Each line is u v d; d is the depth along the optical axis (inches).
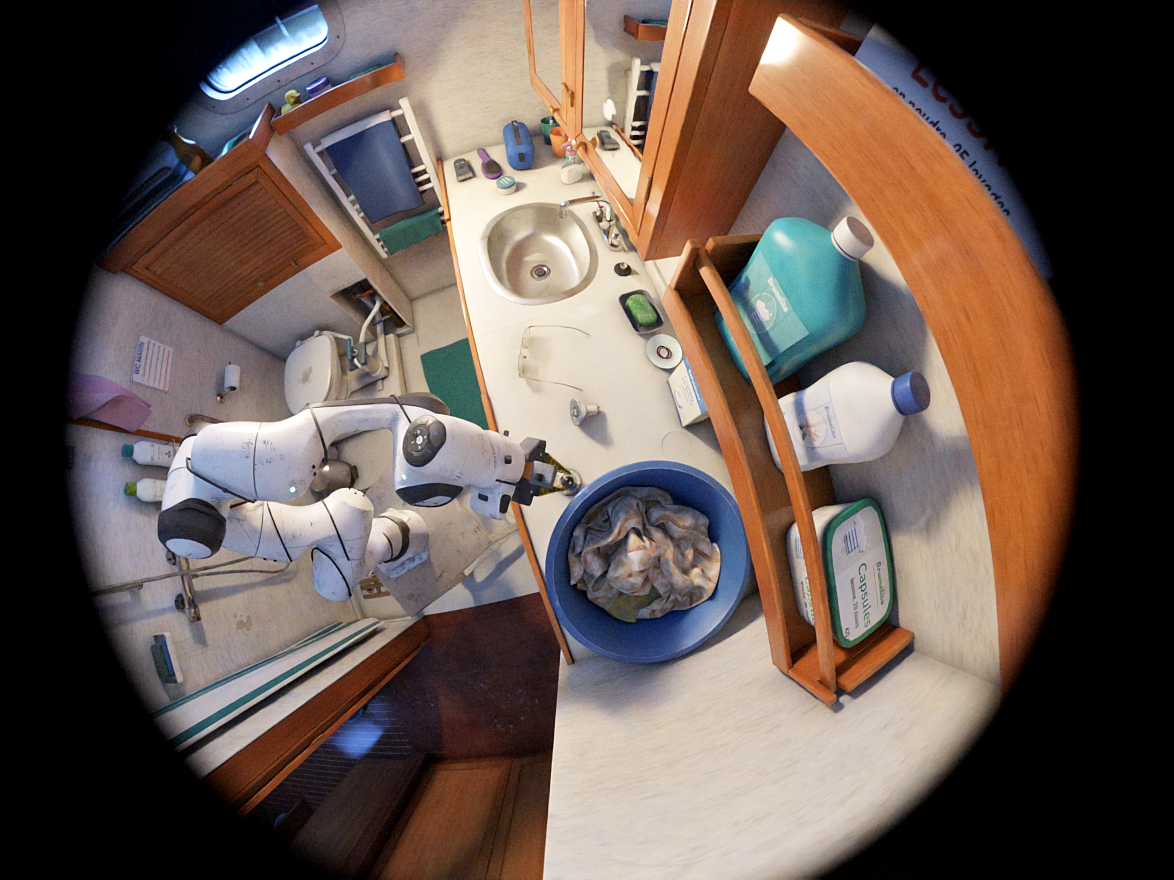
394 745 52.18
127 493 17.41
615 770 12.08
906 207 3.90
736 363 17.75
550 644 58.52
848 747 7.63
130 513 18.01
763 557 15.43
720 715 13.93
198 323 31.95
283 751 16.50
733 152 11.96
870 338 11.47
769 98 5.48
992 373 3.31
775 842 5.37
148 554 18.89
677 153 11.91
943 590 8.74
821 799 6.12
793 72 4.36
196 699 14.87
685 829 7.25
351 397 63.09
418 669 56.77
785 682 14.12
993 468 3.56
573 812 9.57
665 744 13.14
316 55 16.60
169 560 21.20
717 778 9.42
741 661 18.55
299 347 50.36
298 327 49.44
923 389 7.63
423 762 48.55
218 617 25.29
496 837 29.04
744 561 23.31
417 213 47.43
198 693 16.92
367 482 63.49
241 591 30.90
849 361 13.32
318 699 24.33
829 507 15.27
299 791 46.15
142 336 21.87
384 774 45.22
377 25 16.61
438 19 18.31
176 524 9.32
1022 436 2.90
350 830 28.46
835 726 9.08
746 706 13.73
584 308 33.56
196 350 31.53
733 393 17.79
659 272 32.30
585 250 36.23
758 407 17.66
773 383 16.73
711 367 16.80
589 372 32.39
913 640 10.26
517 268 40.14
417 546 33.67
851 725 8.60
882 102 3.12
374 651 39.06
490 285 34.16
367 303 58.94
